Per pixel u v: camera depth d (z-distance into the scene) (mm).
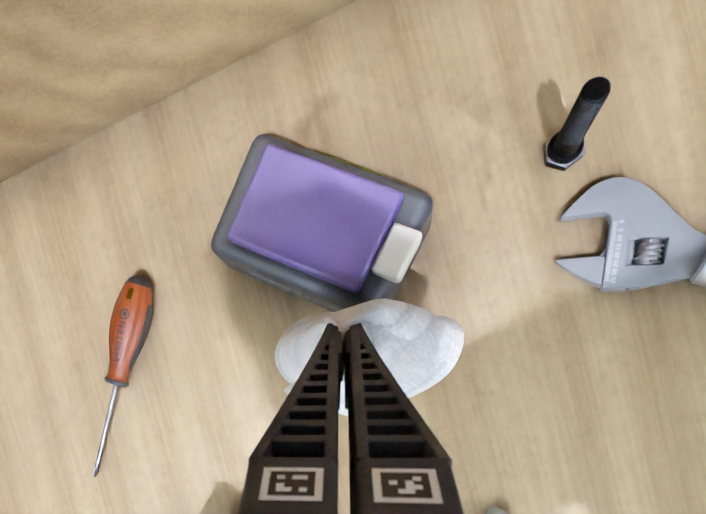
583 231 366
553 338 377
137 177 446
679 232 339
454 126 380
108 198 455
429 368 293
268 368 433
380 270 353
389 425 149
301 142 409
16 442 504
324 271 358
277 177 360
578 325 372
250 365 437
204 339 445
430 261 393
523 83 366
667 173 350
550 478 387
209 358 445
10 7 325
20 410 499
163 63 397
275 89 410
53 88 393
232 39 393
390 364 266
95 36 360
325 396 167
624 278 351
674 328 358
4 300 491
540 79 363
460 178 382
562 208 368
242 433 444
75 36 356
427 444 139
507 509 396
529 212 373
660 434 366
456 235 387
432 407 403
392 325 231
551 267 373
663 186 351
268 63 409
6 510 514
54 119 423
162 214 443
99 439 480
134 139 443
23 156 455
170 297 449
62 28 348
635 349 365
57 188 466
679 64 343
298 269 368
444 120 381
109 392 473
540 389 383
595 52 354
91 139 453
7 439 506
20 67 368
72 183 462
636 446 370
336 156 403
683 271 341
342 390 243
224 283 436
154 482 470
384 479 128
